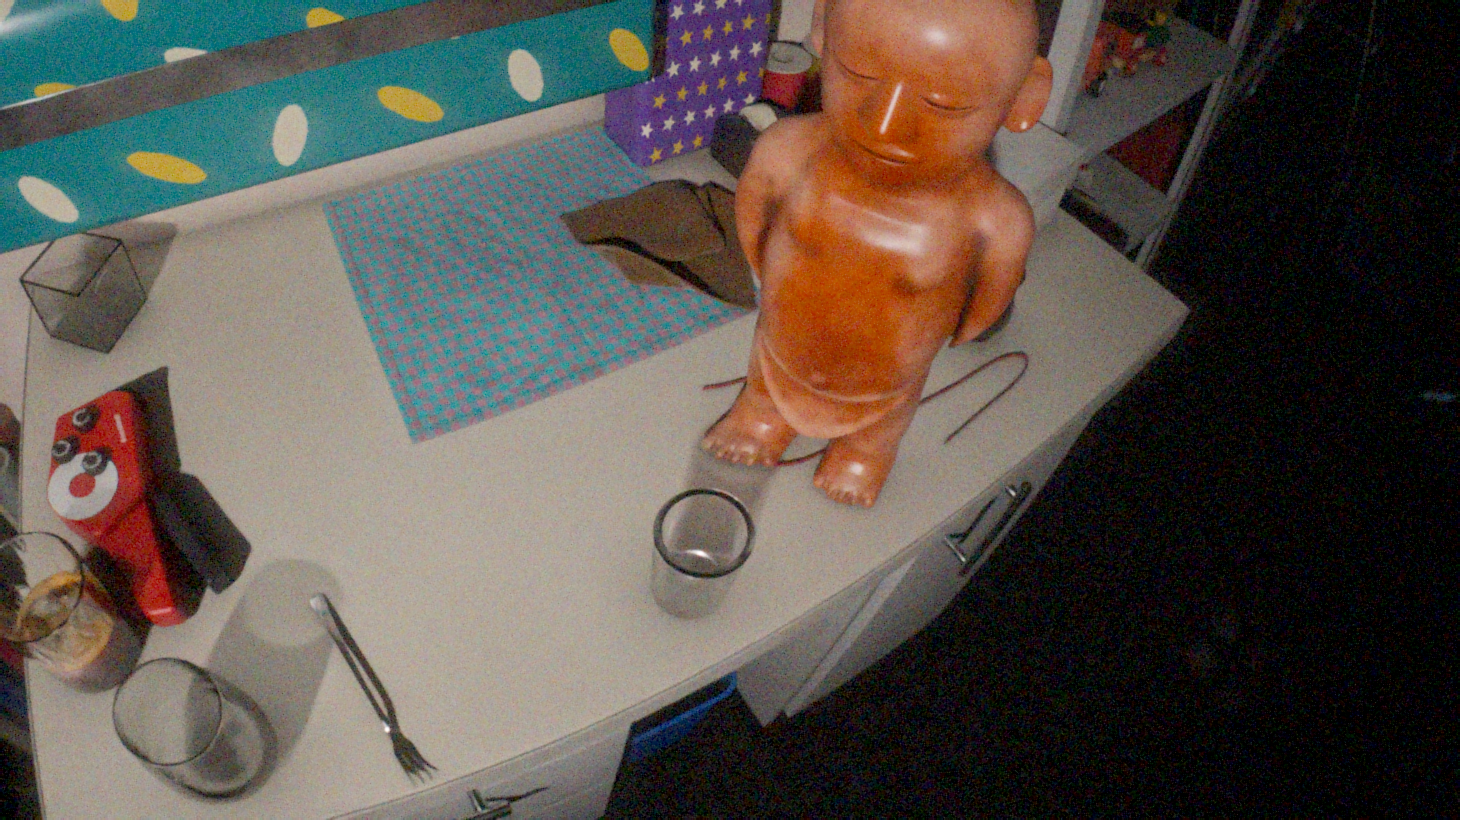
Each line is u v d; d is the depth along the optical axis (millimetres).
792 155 441
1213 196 2088
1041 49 966
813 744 1001
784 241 445
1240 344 1564
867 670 1102
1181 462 1323
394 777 363
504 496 539
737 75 861
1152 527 1211
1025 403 567
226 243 779
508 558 496
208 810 331
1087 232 736
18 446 683
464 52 639
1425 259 1353
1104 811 761
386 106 633
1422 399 1203
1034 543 1247
